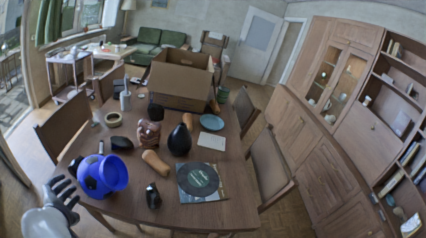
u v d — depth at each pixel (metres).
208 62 1.219
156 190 0.421
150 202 0.393
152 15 3.329
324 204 1.162
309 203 1.346
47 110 1.287
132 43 3.280
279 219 1.254
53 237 0.065
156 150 0.664
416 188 0.428
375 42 0.942
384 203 0.703
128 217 0.384
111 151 0.566
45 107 1.300
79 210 0.734
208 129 0.897
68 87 1.665
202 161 0.696
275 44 3.921
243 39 3.782
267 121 2.767
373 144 0.938
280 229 1.160
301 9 2.823
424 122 0.521
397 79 0.928
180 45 3.680
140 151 0.628
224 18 3.604
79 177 0.315
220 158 0.744
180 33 3.563
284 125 2.160
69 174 0.387
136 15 3.244
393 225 0.499
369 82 1.098
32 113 1.088
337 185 1.095
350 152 1.169
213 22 3.641
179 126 0.623
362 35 1.094
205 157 0.722
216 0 3.316
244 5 3.435
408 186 0.625
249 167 1.758
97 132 0.611
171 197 0.506
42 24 0.774
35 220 0.061
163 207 0.463
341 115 1.366
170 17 3.437
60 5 0.950
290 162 1.852
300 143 1.754
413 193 0.539
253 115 1.021
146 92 1.038
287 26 3.615
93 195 0.324
